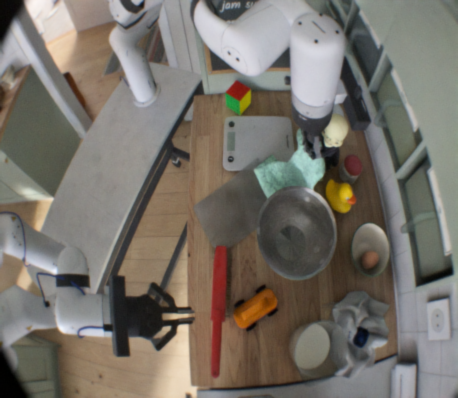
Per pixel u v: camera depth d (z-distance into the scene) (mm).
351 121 363
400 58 139
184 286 1494
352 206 699
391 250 643
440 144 111
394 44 142
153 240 1595
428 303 433
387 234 665
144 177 790
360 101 356
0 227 394
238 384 541
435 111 111
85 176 792
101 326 334
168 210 1666
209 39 309
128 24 553
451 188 103
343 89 365
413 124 288
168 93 906
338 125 562
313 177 580
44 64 1173
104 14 2470
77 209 748
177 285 1495
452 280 201
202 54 704
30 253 488
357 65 429
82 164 811
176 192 1710
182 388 1266
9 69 922
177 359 1333
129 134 846
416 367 442
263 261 652
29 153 1210
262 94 844
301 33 260
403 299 559
